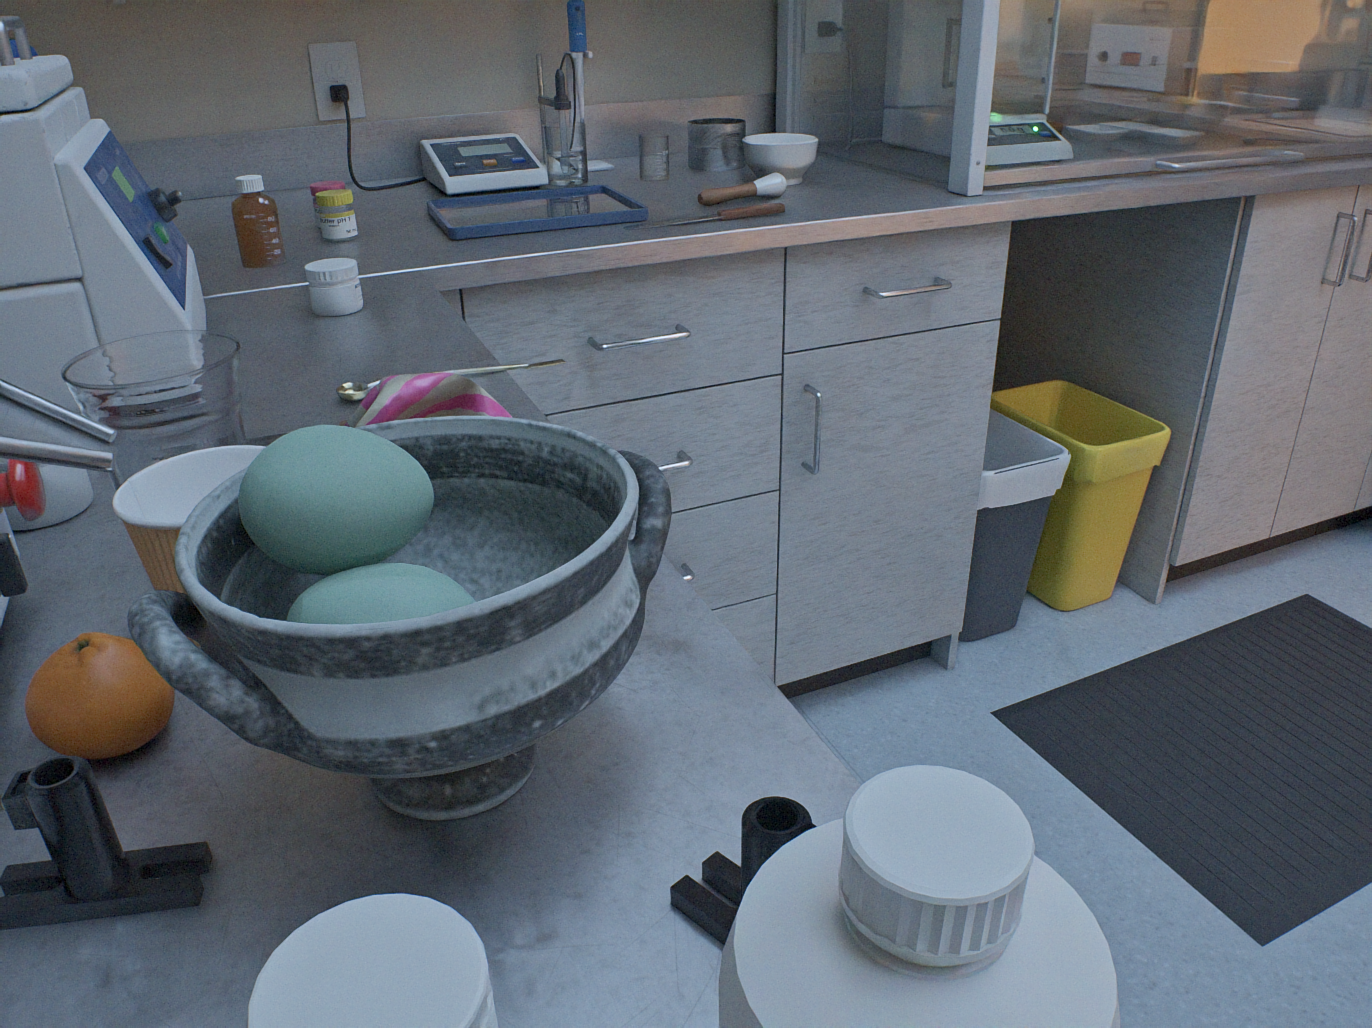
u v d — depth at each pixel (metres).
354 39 1.700
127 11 1.552
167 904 0.367
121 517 0.475
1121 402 2.146
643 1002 0.333
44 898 0.362
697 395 1.476
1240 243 1.812
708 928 0.356
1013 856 0.169
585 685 0.354
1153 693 1.884
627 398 1.433
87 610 0.553
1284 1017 1.287
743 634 1.703
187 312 0.801
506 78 1.826
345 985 0.272
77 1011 0.329
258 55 1.652
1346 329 2.023
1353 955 1.366
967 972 0.172
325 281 1.026
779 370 1.515
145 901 0.364
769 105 2.038
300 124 1.722
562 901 0.371
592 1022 0.326
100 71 1.571
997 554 1.962
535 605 0.327
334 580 0.383
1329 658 1.962
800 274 1.461
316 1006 0.266
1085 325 2.196
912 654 2.004
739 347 1.471
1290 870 1.493
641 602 0.391
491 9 1.767
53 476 0.634
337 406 0.818
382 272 1.206
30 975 0.342
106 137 0.895
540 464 0.446
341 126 1.742
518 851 0.393
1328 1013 1.288
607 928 0.360
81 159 0.736
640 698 0.477
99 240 0.734
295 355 0.937
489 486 0.460
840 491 1.659
